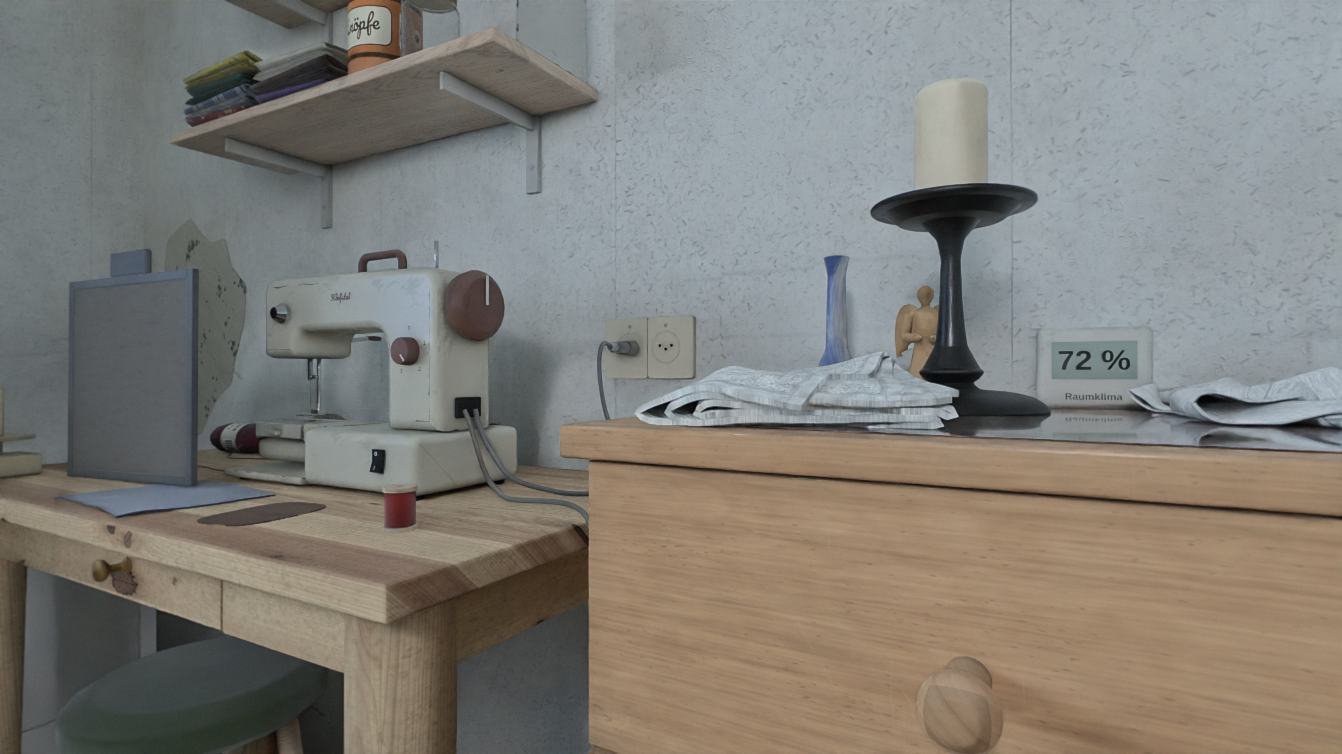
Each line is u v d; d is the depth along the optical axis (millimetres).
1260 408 442
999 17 752
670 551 415
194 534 600
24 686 1160
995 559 327
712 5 924
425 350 784
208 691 893
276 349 927
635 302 983
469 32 1147
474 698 1135
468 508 714
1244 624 282
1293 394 465
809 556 372
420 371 788
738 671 392
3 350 1461
